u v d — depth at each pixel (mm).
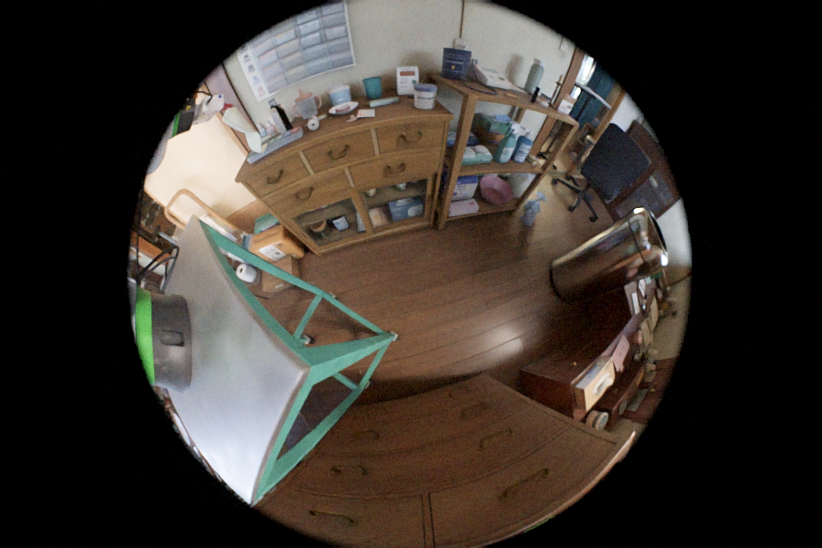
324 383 841
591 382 376
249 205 873
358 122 423
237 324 114
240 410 86
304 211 693
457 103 671
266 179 460
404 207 1010
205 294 123
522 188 1134
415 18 205
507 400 475
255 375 100
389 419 588
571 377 482
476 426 396
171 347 68
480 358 884
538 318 942
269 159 393
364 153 527
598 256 605
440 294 1011
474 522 78
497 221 1180
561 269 917
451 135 725
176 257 131
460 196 1040
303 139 411
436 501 154
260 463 66
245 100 312
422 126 475
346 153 478
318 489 182
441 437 392
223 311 117
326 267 1077
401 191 881
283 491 135
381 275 1054
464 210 1023
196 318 113
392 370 875
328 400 807
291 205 626
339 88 414
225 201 730
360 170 594
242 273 934
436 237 1134
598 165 766
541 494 80
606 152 627
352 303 1000
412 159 608
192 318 112
